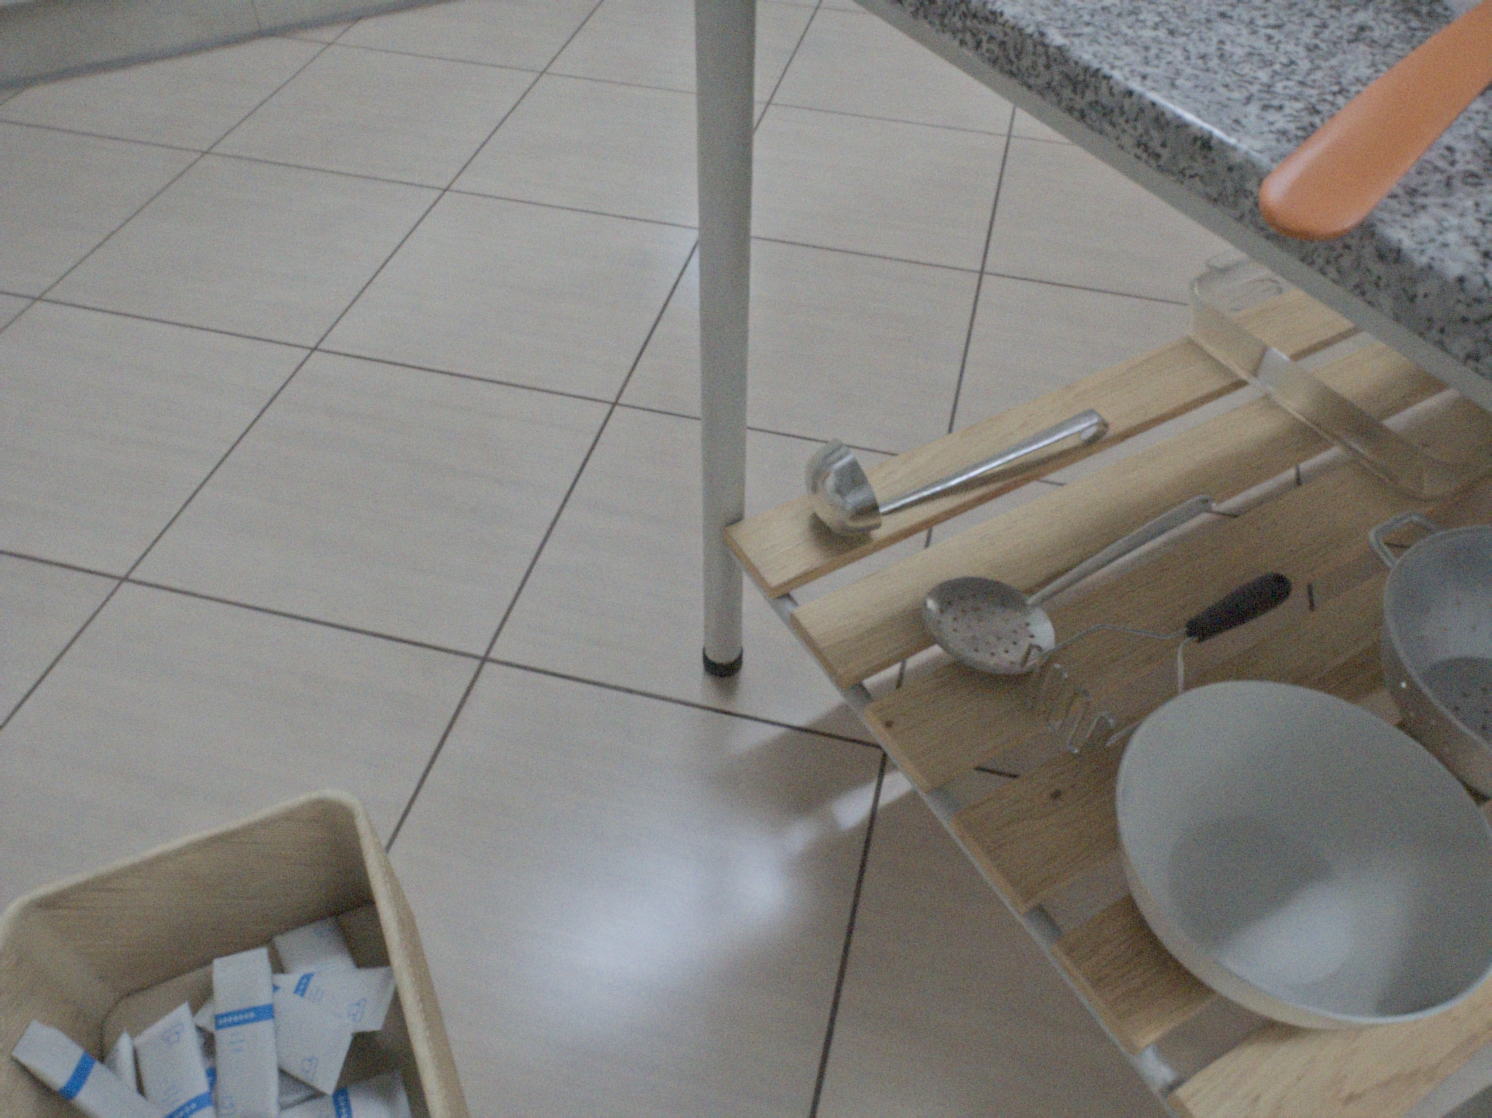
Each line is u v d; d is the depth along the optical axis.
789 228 1.734
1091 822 0.807
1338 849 0.777
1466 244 0.307
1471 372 0.355
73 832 1.039
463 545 1.284
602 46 2.143
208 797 1.065
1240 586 0.931
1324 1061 0.700
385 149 1.872
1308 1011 0.625
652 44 2.152
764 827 1.054
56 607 1.214
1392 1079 0.693
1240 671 0.899
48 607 1.214
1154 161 0.368
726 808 1.067
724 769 1.095
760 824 1.056
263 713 1.129
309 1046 0.827
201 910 0.899
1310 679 0.895
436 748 1.106
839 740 1.119
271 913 0.942
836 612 0.932
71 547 1.272
